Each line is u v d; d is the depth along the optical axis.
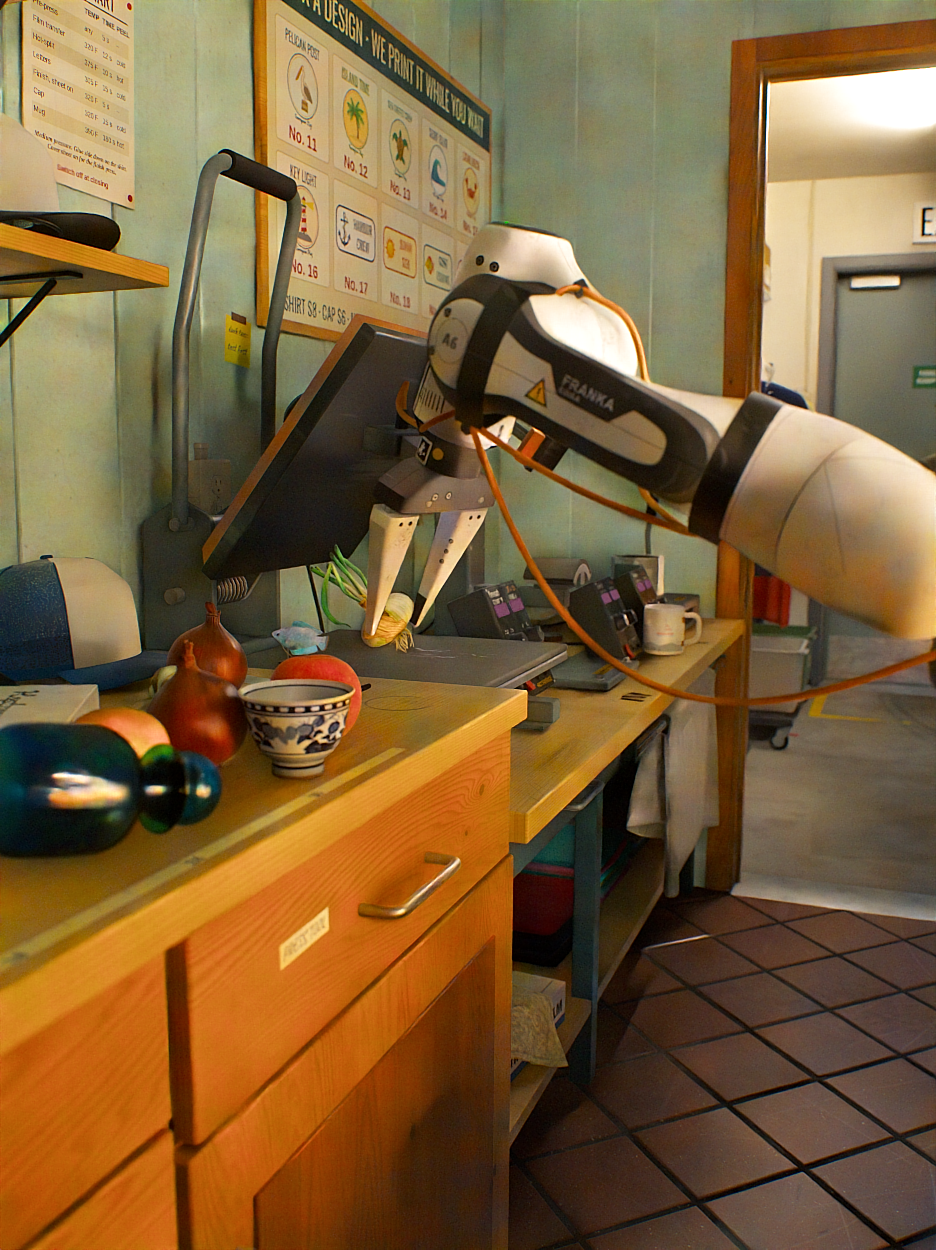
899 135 4.661
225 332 1.801
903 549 0.666
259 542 1.459
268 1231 0.768
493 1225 1.250
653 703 1.855
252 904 0.736
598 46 2.812
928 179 5.248
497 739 1.172
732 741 2.891
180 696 0.860
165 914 0.628
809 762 4.250
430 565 1.071
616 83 2.808
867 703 5.325
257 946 0.744
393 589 2.454
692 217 2.782
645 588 2.447
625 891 2.505
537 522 3.027
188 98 1.674
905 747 4.481
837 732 4.736
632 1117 1.911
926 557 0.660
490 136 2.797
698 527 0.765
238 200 1.816
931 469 0.700
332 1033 0.853
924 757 4.325
